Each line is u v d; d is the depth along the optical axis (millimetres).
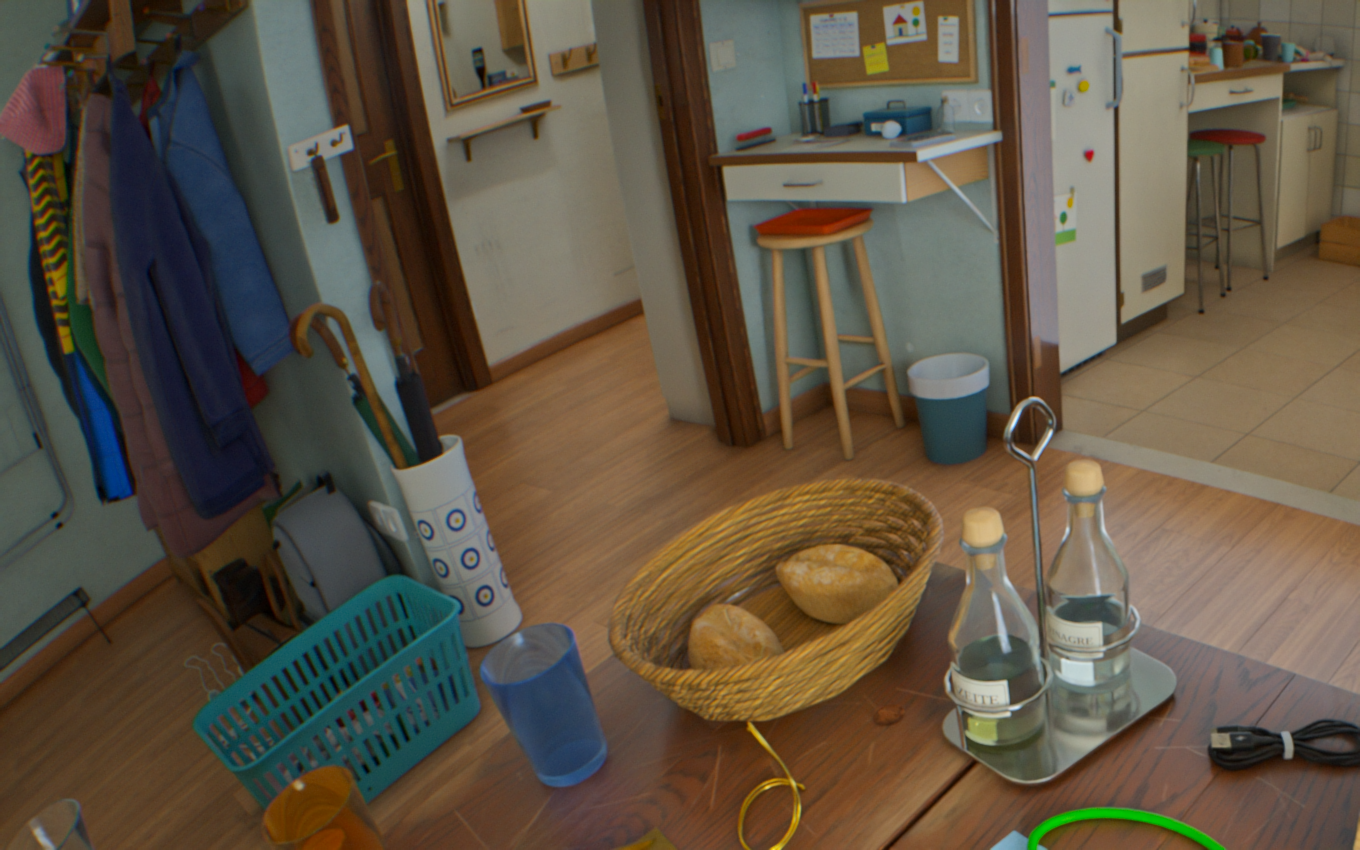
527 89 2987
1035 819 667
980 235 2422
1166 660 789
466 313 3230
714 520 810
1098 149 2736
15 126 955
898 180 2056
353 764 1680
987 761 694
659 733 726
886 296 2679
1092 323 3089
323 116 1358
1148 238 3157
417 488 1826
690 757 707
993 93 2120
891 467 2691
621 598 723
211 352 1395
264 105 1256
